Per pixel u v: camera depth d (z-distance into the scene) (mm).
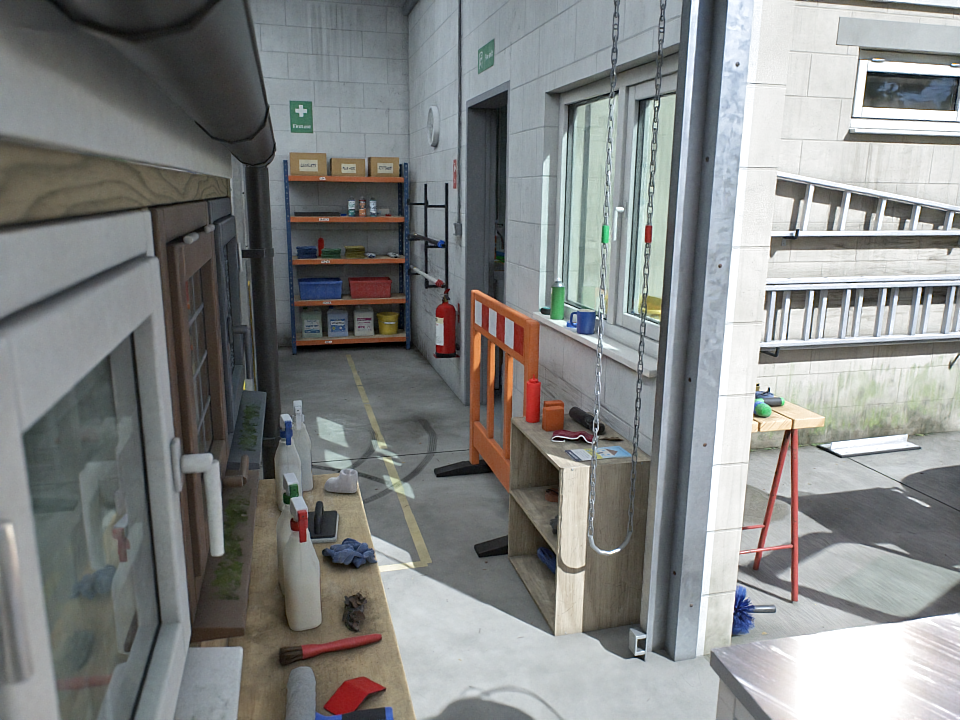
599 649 2429
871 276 4249
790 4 1976
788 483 3845
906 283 4225
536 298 3557
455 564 2969
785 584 2849
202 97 682
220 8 431
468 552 3069
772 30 1979
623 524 2468
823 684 890
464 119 4793
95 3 356
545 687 2240
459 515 3418
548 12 3223
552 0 3169
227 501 1398
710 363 2156
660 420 2191
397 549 3088
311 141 6703
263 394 2152
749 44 1966
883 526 3360
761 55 1987
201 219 1311
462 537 3201
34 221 480
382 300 6798
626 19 2507
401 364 6368
